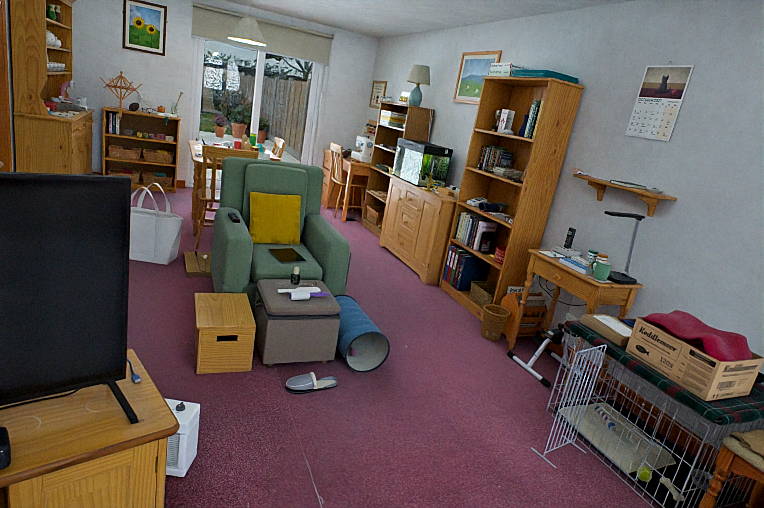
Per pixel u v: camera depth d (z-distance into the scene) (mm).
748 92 2347
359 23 5642
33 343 1137
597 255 3041
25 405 1240
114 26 5420
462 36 4681
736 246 2366
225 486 1791
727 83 2437
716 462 1904
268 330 2503
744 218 2339
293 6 5306
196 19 5684
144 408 1306
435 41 5157
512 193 3860
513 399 2719
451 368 2936
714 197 2471
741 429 2312
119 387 1372
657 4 2808
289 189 3368
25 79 4043
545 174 3369
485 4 3699
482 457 2198
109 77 5556
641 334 2171
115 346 1265
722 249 2425
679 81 2660
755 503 2109
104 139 5455
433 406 2518
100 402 1299
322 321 2610
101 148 5753
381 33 6102
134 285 3272
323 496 1825
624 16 3010
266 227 3217
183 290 3329
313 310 2564
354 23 5707
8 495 1082
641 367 2111
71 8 4966
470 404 2596
